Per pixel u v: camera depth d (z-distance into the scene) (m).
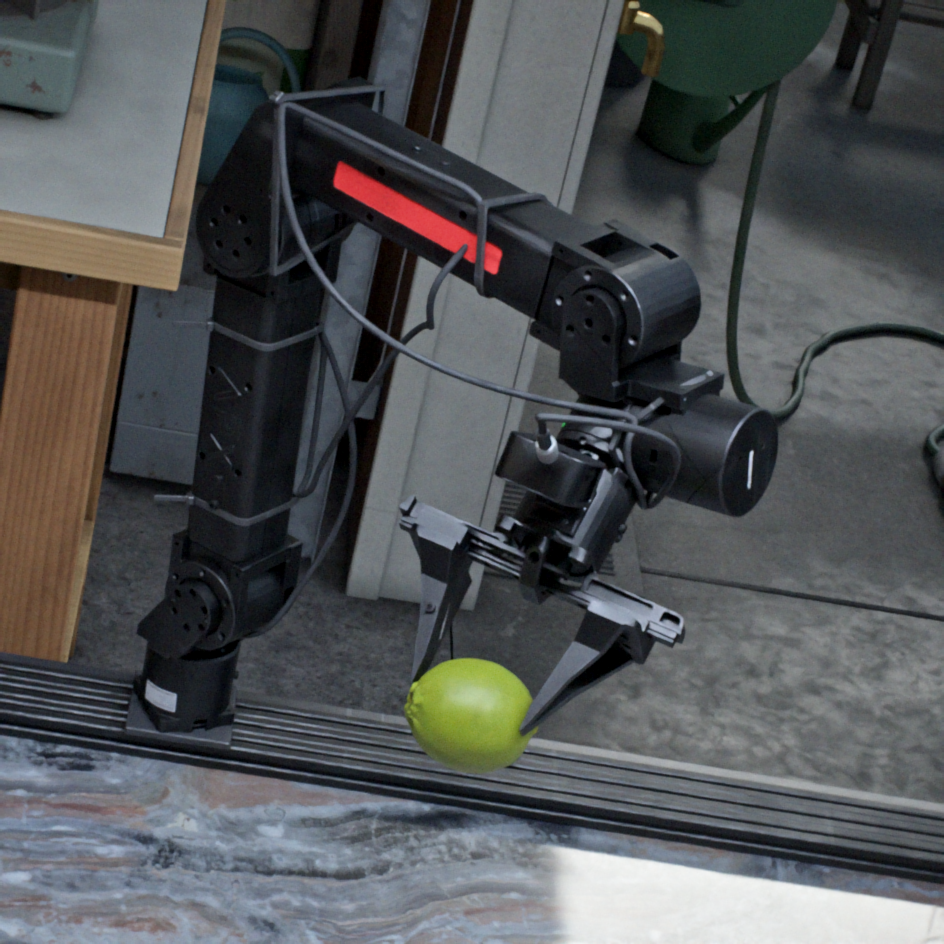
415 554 3.394
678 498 1.431
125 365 3.680
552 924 1.671
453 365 3.259
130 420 3.487
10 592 2.448
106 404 2.986
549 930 1.665
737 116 4.843
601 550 1.431
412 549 3.390
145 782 1.714
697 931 1.696
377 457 3.310
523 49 3.055
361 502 3.393
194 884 1.633
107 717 1.735
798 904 1.743
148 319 3.413
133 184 2.322
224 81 3.922
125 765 1.726
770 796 1.811
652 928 1.689
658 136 5.036
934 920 1.759
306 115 1.478
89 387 2.343
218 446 1.624
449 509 3.361
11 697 1.731
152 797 1.702
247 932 1.603
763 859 1.780
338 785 1.749
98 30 2.634
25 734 1.726
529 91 3.081
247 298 1.575
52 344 2.321
